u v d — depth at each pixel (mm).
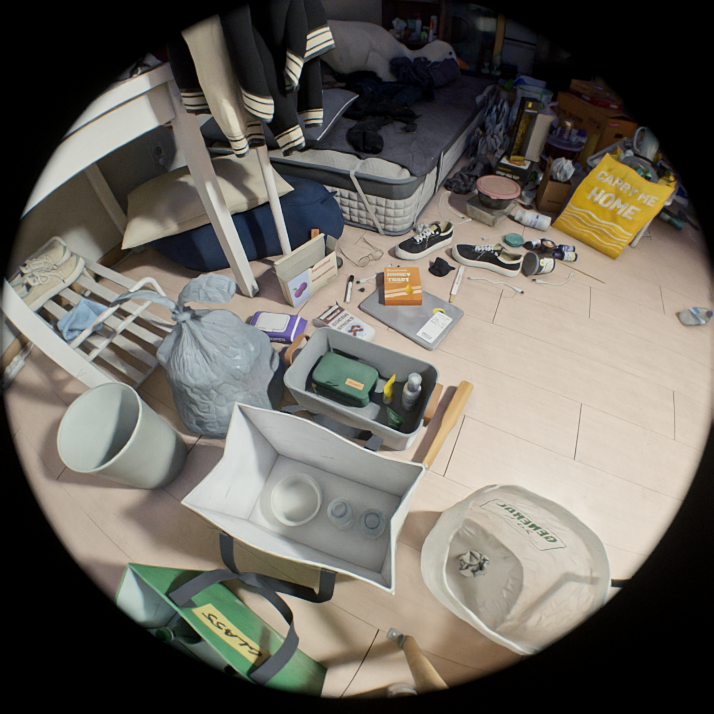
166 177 1064
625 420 829
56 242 1062
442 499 738
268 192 951
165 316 1117
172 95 603
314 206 1119
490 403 882
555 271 1203
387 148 1288
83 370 659
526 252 1274
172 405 903
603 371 928
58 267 864
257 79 503
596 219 1188
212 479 531
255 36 474
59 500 724
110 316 797
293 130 604
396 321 1049
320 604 614
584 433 815
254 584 531
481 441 818
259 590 537
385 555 667
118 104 515
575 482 741
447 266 1186
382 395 857
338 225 1222
